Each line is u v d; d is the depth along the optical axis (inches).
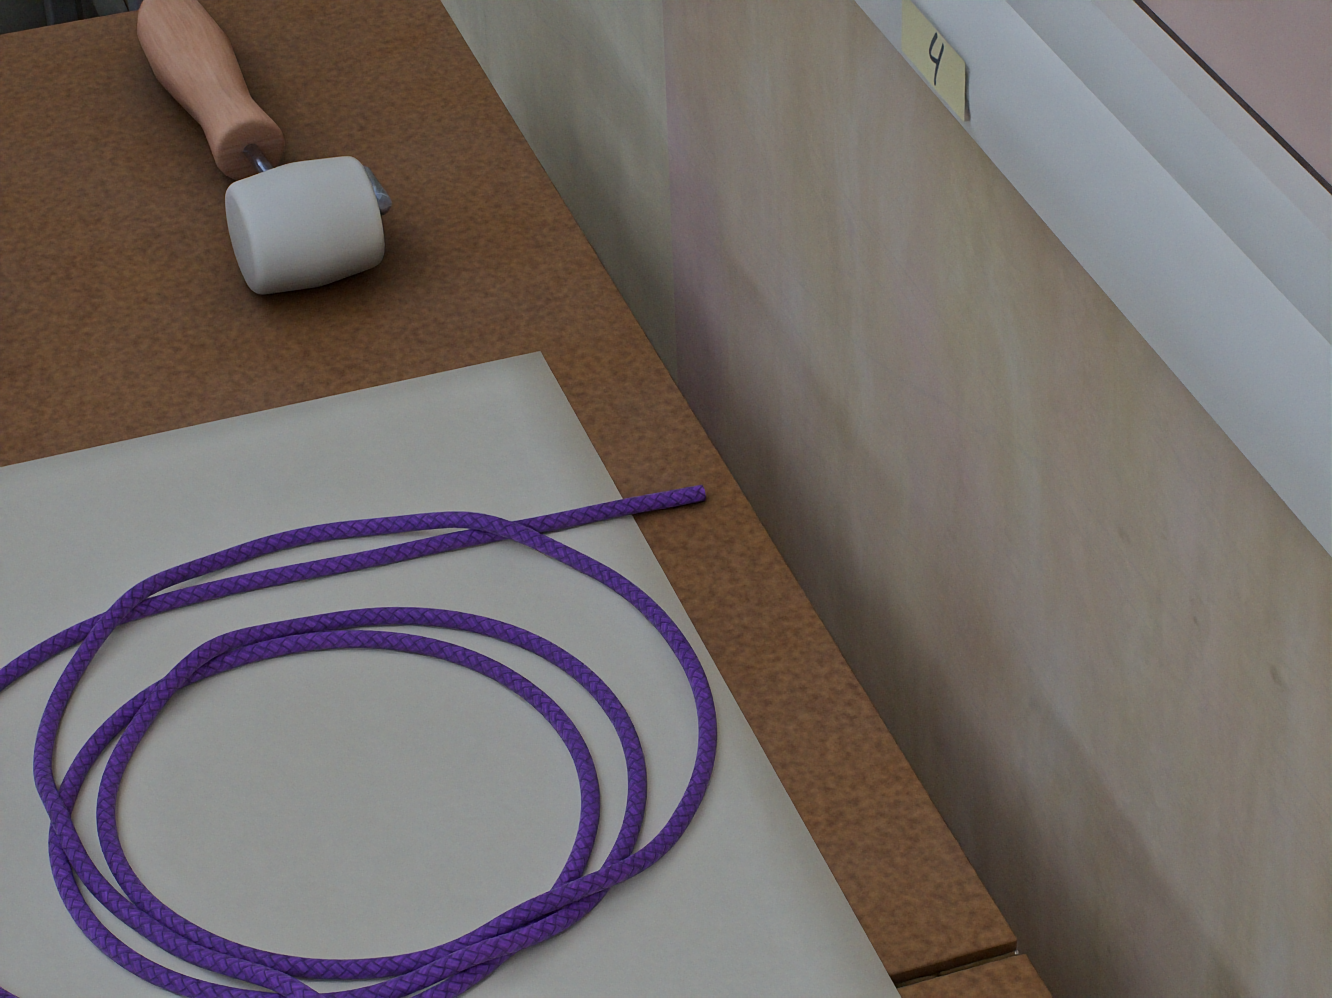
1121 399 25.26
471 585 29.65
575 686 28.37
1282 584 23.07
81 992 25.39
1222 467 23.64
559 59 41.34
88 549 30.32
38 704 28.42
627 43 37.77
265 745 27.85
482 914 25.96
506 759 27.58
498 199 35.51
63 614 29.50
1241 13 21.62
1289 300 20.75
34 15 98.57
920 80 28.14
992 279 27.50
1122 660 26.54
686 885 26.17
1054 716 28.49
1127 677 26.51
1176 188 22.03
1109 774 27.45
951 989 25.11
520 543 30.17
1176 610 25.14
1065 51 23.47
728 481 30.90
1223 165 21.42
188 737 27.97
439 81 37.84
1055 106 23.36
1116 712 26.95
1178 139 21.90
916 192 28.92
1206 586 24.45
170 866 26.59
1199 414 23.83
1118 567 26.15
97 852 26.77
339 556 29.81
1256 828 24.56
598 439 31.57
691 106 35.65
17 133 37.14
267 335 33.35
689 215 36.80
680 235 37.39
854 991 25.12
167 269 34.51
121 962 25.50
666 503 30.45
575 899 25.69
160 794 27.35
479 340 33.13
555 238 34.77
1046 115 23.39
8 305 34.02
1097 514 26.34
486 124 36.94
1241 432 21.22
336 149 36.57
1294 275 20.59
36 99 37.81
